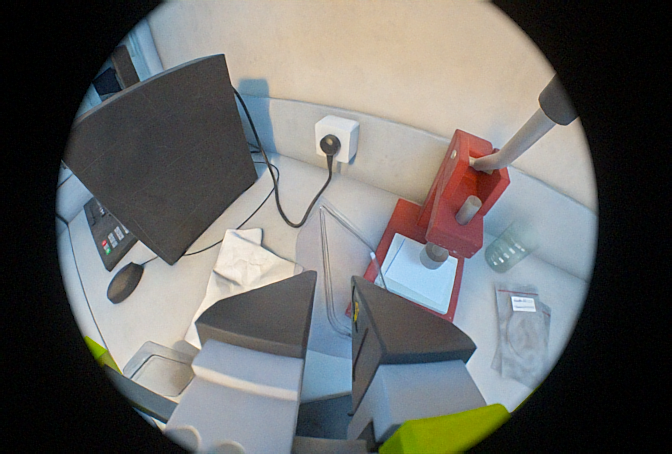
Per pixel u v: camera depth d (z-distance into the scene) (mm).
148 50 432
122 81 205
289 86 385
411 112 309
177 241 320
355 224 389
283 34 298
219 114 301
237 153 379
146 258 336
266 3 257
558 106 56
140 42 394
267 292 61
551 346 206
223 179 373
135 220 232
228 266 316
